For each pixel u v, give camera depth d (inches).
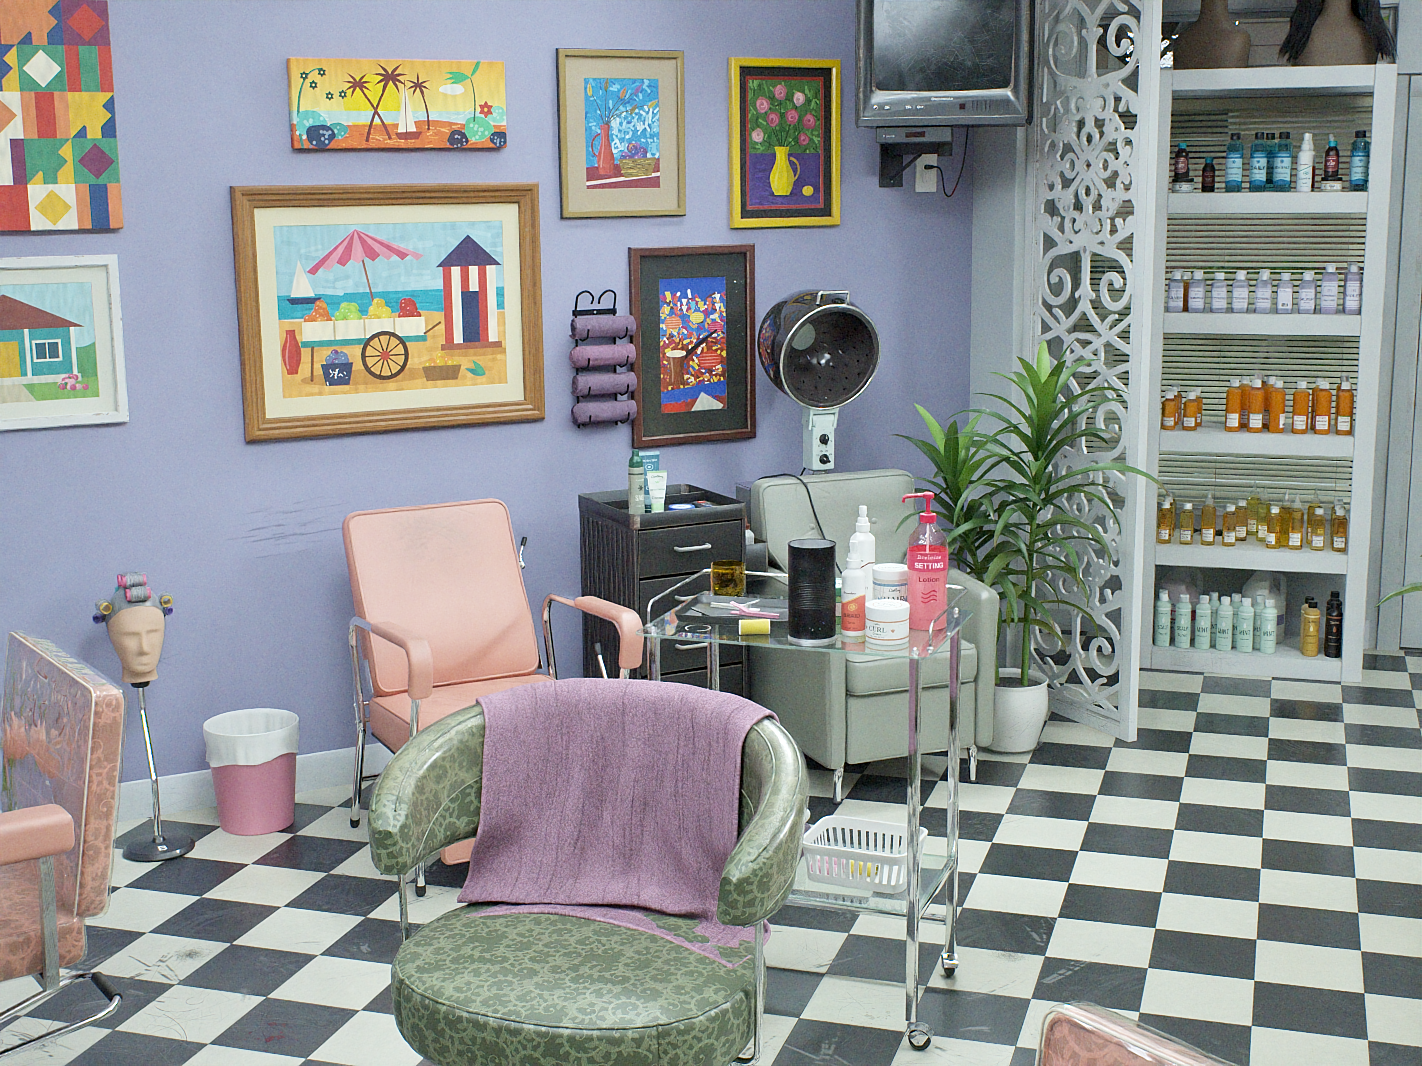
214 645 210.26
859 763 225.44
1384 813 206.06
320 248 208.12
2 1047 154.37
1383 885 185.56
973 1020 157.24
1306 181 249.44
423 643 178.34
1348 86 244.19
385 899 184.90
